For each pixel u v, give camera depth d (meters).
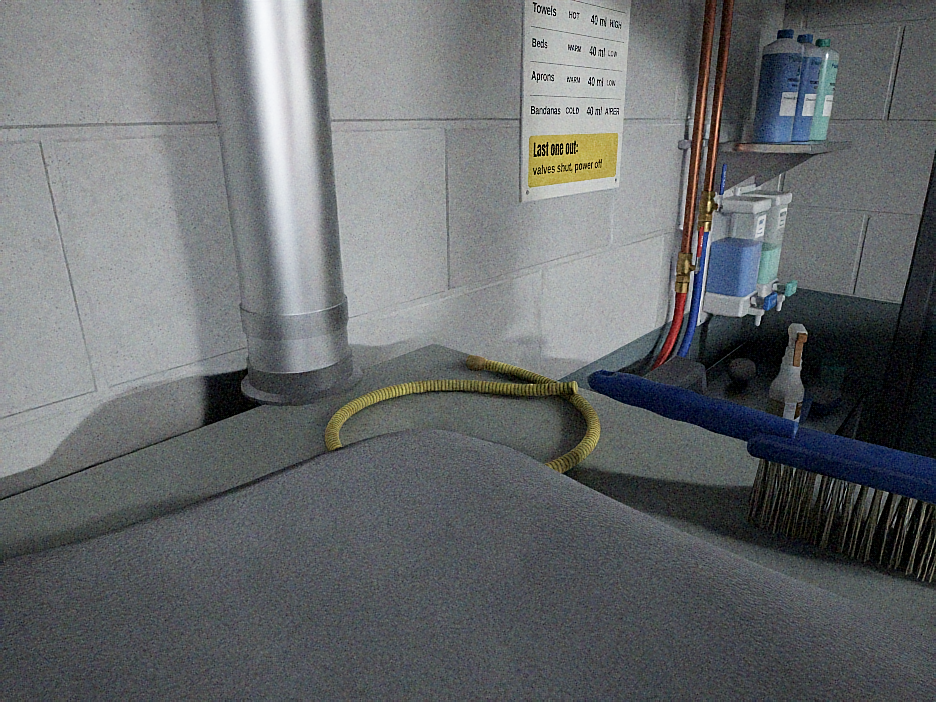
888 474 0.358
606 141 1.080
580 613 0.226
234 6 0.483
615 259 1.207
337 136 0.679
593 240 1.131
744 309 1.521
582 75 0.984
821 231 1.684
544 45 0.898
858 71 1.529
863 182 1.587
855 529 0.375
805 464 0.383
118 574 0.232
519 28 0.857
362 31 0.672
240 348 0.650
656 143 1.228
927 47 1.425
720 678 0.196
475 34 0.798
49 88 0.474
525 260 0.989
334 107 0.668
